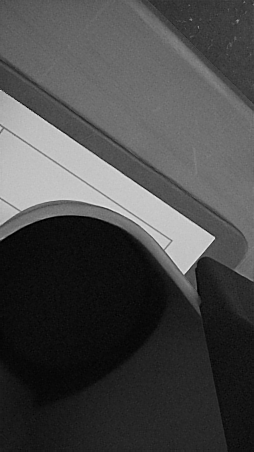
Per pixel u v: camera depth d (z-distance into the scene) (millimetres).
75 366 239
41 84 246
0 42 240
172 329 207
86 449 195
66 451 197
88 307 238
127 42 243
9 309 237
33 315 238
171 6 990
